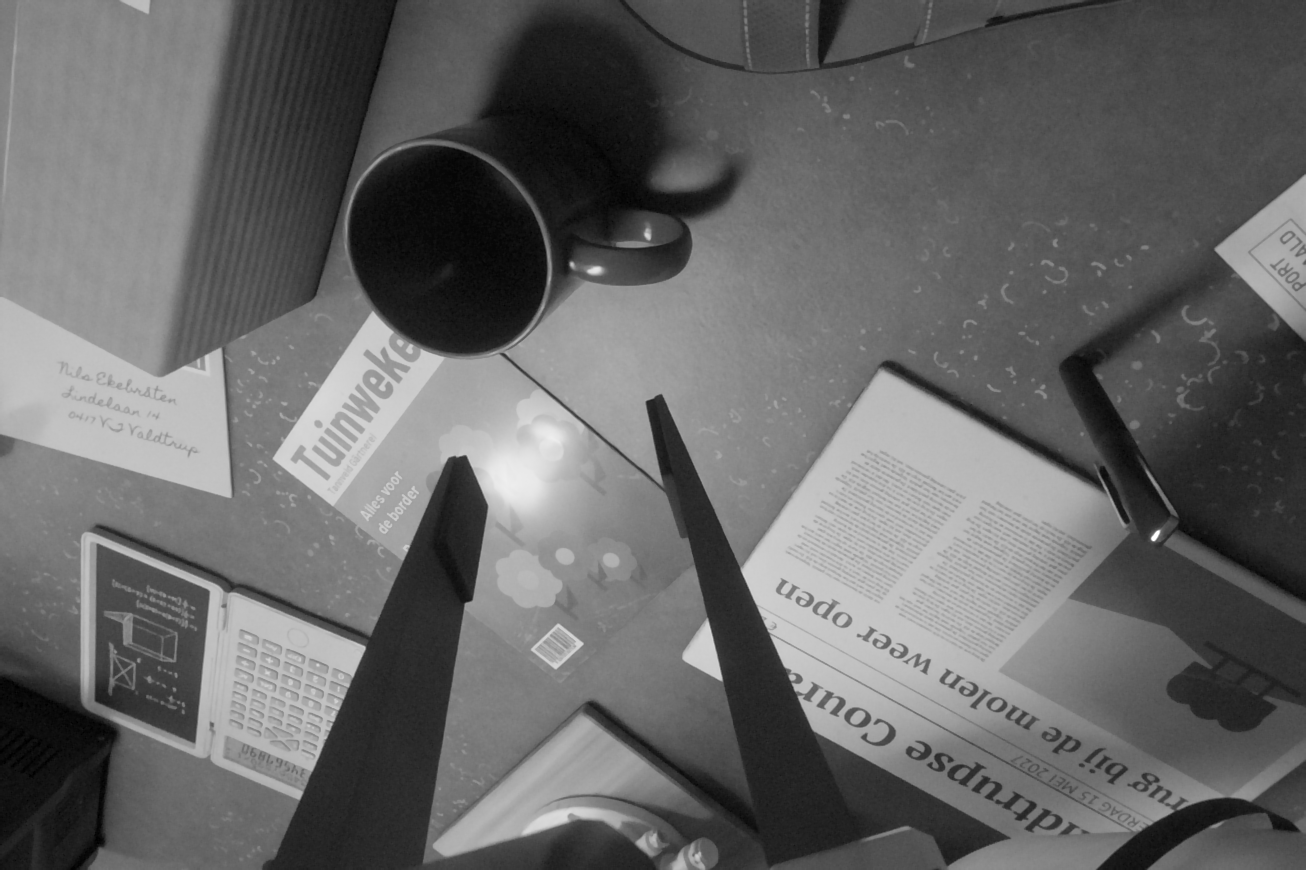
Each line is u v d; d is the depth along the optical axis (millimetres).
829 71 355
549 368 438
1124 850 221
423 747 110
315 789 92
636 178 389
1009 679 453
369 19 362
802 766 77
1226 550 408
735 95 366
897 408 402
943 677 461
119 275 333
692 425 435
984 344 389
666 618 490
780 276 395
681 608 485
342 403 469
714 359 418
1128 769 462
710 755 528
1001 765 478
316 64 342
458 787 586
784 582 455
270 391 478
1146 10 325
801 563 448
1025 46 337
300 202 384
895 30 331
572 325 425
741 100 366
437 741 115
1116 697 445
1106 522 405
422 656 119
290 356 465
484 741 562
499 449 462
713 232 392
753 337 409
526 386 442
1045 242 366
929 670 460
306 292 434
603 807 539
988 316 384
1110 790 470
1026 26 334
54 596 585
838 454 418
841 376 409
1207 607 414
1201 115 335
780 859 69
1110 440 310
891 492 421
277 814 638
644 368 427
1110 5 281
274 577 537
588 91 377
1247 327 365
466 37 377
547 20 368
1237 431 384
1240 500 397
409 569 130
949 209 368
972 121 352
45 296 344
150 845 688
